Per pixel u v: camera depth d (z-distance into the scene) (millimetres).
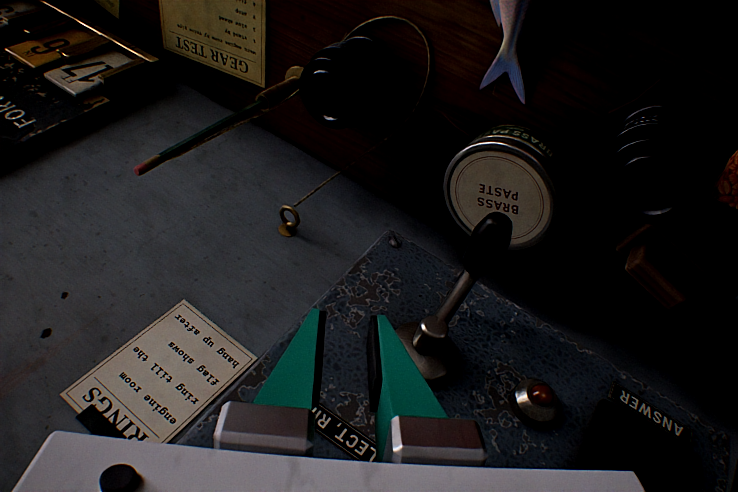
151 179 483
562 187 395
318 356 146
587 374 279
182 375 358
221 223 464
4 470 291
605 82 358
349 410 237
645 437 250
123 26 602
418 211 515
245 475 90
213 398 352
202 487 86
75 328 364
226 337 386
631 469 236
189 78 588
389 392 128
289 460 94
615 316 456
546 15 355
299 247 464
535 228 407
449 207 441
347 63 409
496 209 417
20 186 443
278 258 450
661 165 367
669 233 375
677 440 260
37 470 84
